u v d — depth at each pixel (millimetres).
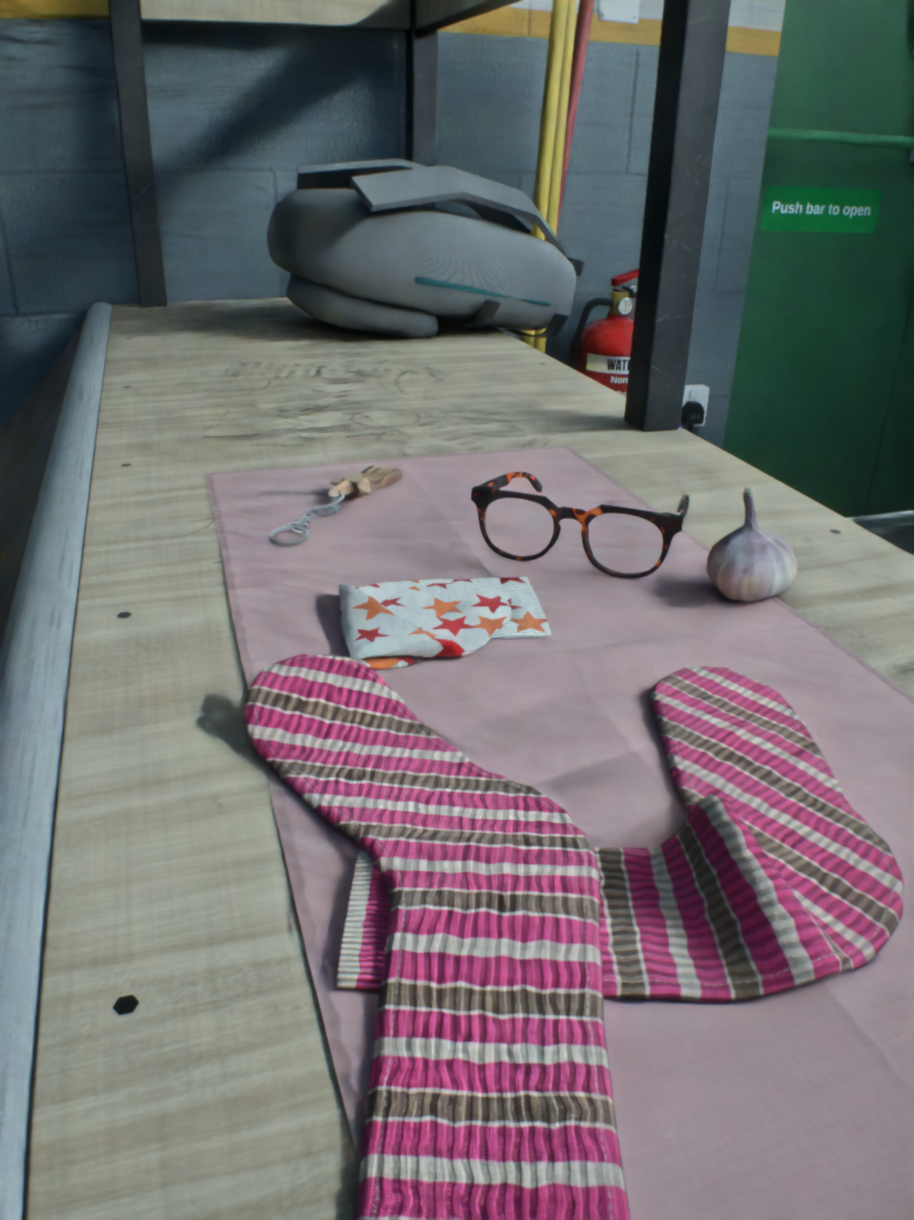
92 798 394
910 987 310
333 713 437
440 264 1218
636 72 1646
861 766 423
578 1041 284
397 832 366
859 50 2008
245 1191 245
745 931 314
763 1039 291
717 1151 257
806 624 547
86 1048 284
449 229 1210
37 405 1342
